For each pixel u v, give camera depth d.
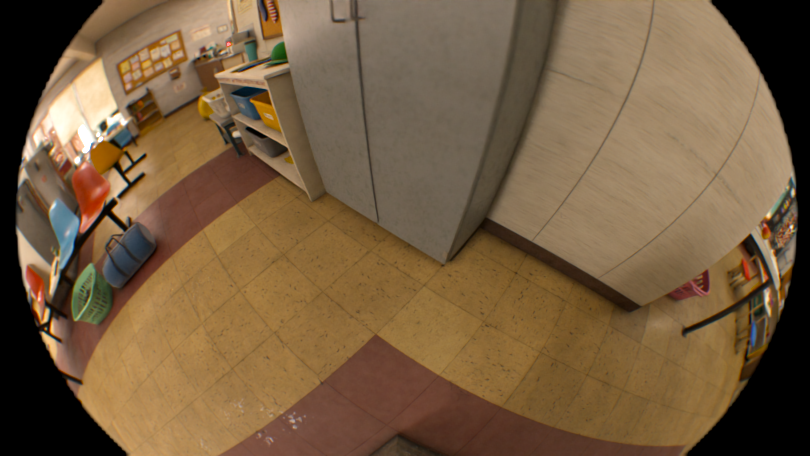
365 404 0.641
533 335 0.818
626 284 0.761
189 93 3.125
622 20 0.229
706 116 0.213
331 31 0.441
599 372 0.641
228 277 0.964
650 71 0.283
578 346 0.753
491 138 0.460
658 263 0.586
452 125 0.475
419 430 0.566
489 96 0.374
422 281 1.005
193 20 1.905
